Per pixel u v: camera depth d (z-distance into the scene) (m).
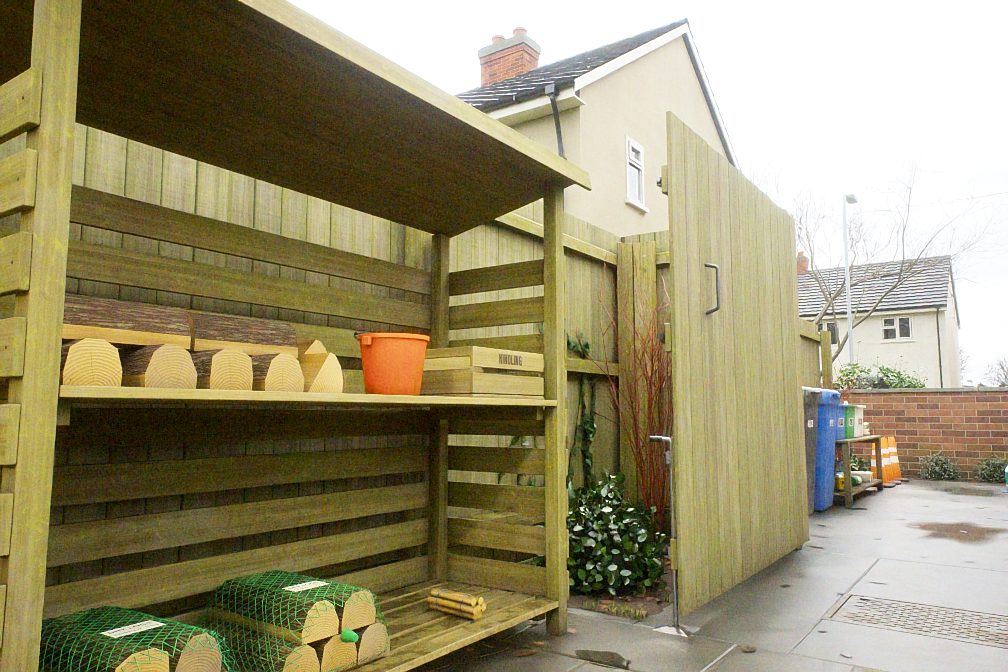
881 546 3.836
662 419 3.770
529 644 2.185
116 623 1.438
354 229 2.653
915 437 8.252
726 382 2.749
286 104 1.756
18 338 1.082
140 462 1.772
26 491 1.079
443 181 2.304
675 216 2.422
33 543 1.083
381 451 2.441
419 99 1.746
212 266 1.964
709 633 2.299
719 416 2.660
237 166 2.007
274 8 1.408
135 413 1.769
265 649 1.589
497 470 2.515
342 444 2.538
